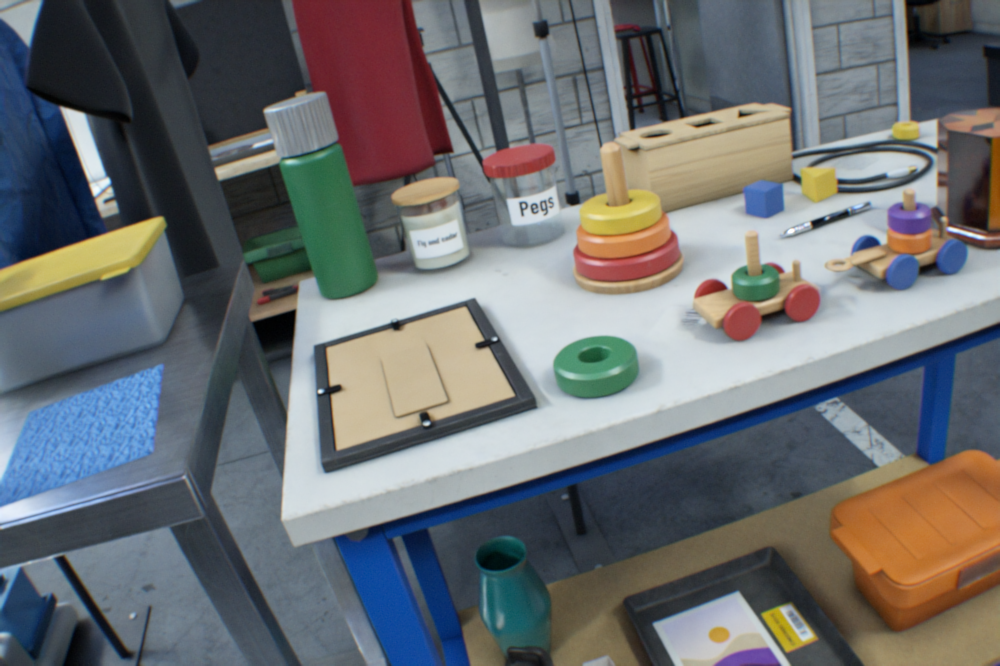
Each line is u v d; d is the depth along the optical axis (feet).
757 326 2.087
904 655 3.243
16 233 3.682
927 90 15.039
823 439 5.908
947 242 2.135
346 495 1.843
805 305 2.094
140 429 2.012
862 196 2.872
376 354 2.431
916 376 6.340
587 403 1.989
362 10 3.694
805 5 10.666
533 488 2.043
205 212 4.099
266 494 6.855
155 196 3.402
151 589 5.914
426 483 1.848
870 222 2.636
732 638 3.592
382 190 10.638
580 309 2.487
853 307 2.130
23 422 2.226
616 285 2.509
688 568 4.103
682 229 2.926
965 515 3.274
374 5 3.703
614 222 2.461
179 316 2.765
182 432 1.950
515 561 3.702
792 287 2.149
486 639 3.956
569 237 3.092
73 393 2.343
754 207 2.882
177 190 3.477
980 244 2.265
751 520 4.318
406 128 3.992
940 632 3.292
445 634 4.066
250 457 7.489
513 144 10.749
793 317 2.101
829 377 1.981
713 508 5.513
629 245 2.468
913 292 2.130
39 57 2.658
